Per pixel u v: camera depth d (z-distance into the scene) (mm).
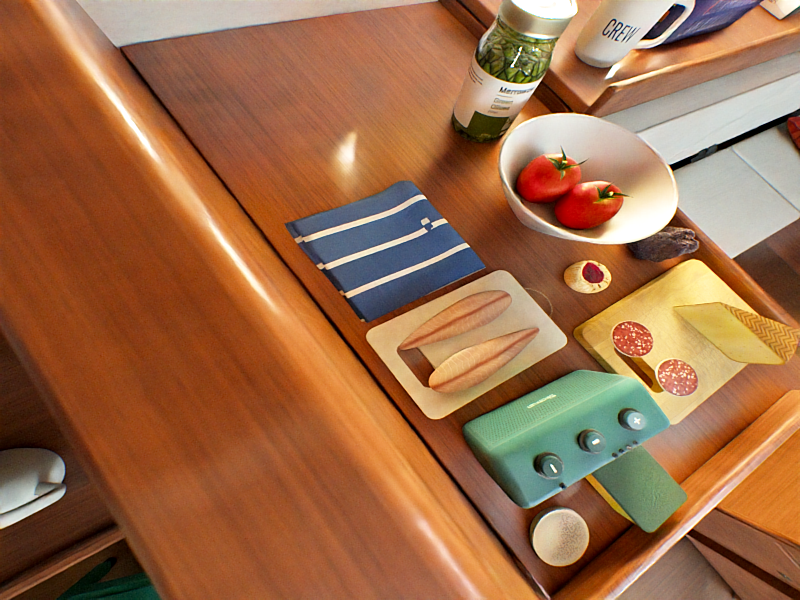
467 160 337
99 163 59
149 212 58
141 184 59
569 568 238
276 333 56
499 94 275
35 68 63
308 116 321
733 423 294
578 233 299
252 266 64
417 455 161
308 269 274
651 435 208
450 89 363
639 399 213
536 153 301
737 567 884
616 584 217
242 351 54
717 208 932
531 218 247
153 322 53
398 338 259
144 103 182
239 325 55
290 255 275
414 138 334
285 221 284
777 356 260
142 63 309
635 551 231
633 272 328
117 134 62
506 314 280
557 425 200
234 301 56
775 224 956
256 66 330
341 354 176
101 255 55
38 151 58
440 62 374
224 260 59
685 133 497
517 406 244
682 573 1039
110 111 64
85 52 70
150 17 305
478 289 283
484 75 264
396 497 52
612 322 290
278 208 287
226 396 51
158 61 313
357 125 328
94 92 64
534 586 210
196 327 54
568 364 286
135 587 722
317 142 314
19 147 58
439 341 263
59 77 63
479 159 340
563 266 316
